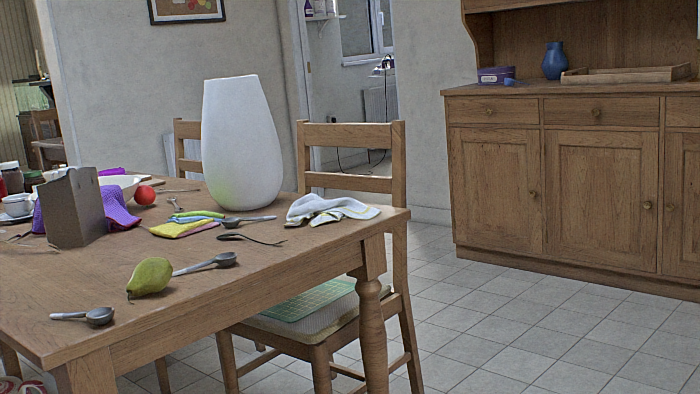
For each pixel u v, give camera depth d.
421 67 3.833
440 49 3.709
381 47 6.433
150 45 3.916
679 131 2.463
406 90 3.954
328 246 1.368
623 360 2.220
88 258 1.419
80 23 3.593
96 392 1.070
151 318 1.077
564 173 2.846
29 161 7.692
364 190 1.936
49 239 1.522
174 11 4.001
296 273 1.393
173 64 4.043
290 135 4.805
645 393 2.011
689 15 2.743
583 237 2.850
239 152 1.634
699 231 2.499
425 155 3.972
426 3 3.699
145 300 1.132
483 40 3.367
